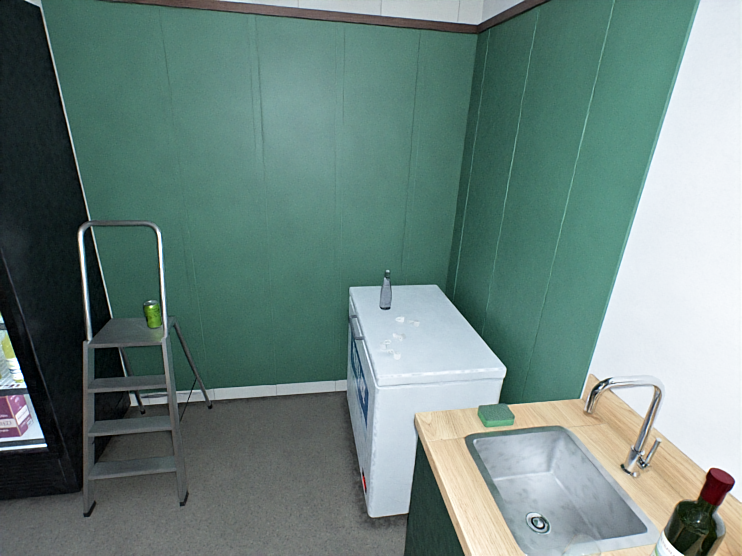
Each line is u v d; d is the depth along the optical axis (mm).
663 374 1037
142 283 2211
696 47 932
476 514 909
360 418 1994
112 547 1691
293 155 2089
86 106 1852
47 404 1685
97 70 1807
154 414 2446
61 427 1771
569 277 1374
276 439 2299
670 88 987
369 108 2064
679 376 993
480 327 2055
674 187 995
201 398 2571
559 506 1115
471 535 862
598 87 1221
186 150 1994
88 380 1770
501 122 1806
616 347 1191
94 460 2042
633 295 1125
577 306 1337
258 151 2047
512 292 1747
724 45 871
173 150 1978
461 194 2269
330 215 2245
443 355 1678
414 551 1331
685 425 981
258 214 2175
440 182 2280
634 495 976
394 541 1769
